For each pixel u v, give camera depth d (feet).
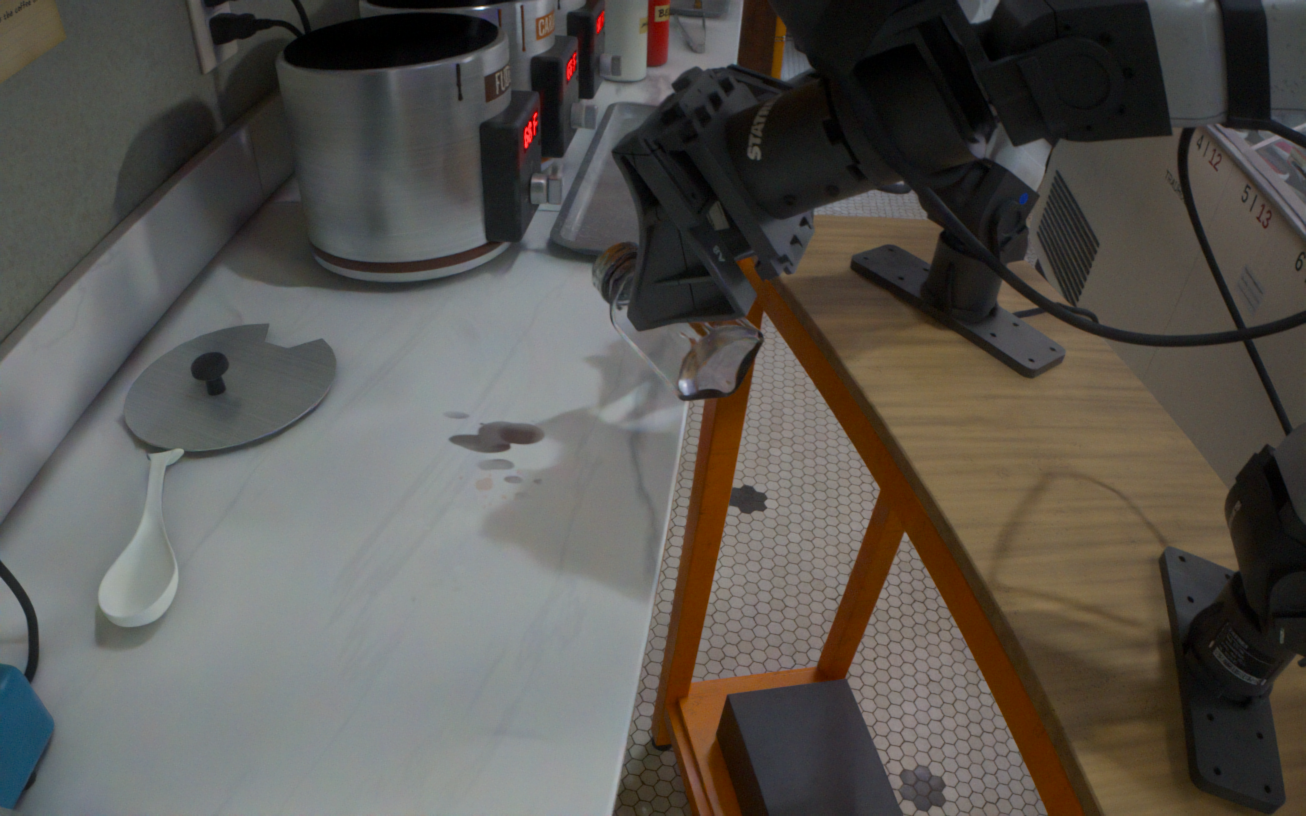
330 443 1.945
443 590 1.706
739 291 1.280
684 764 4.465
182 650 1.688
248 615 1.715
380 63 1.701
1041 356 2.048
